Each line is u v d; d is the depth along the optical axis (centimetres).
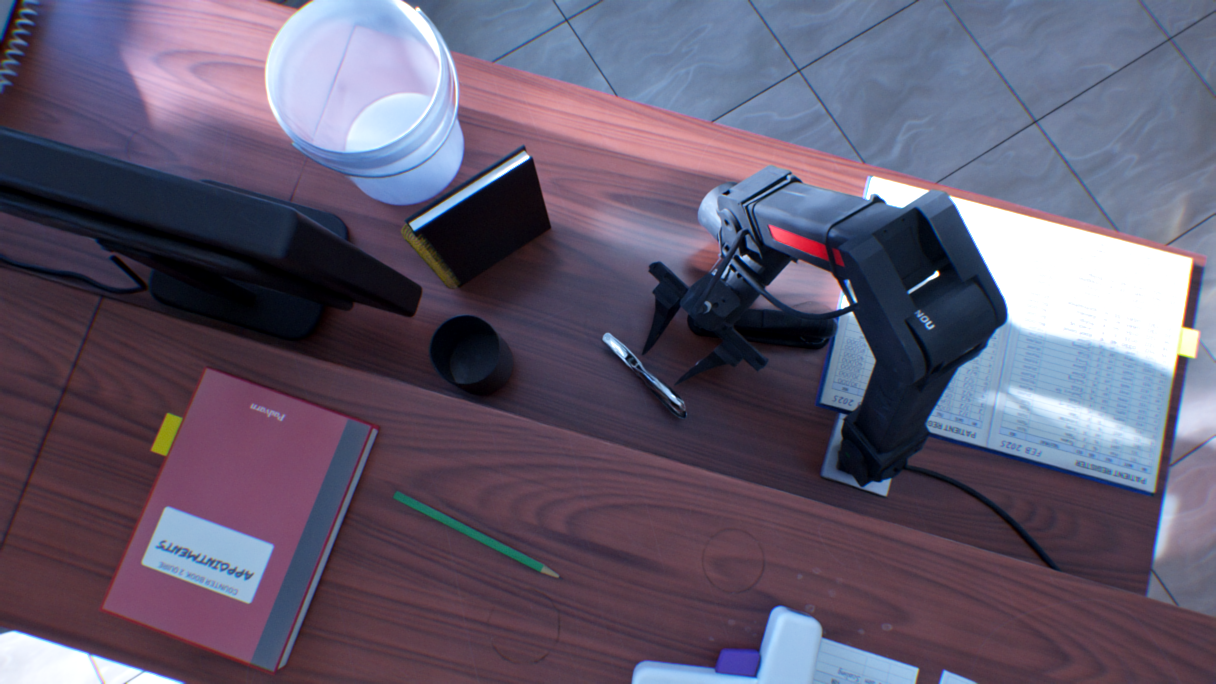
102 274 95.3
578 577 65.6
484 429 67.5
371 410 67.8
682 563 65.8
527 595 65.4
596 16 182.7
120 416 67.6
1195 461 166.9
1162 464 92.2
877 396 68.5
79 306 69.1
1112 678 64.5
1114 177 176.9
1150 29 182.7
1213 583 162.9
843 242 57.3
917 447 79.6
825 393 92.2
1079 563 90.3
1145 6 183.7
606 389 93.3
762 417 92.9
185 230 54.1
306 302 93.6
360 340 94.1
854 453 79.1
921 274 56.6
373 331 94.3
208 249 58.5
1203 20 183.2
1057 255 95.0
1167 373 92.8
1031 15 183.2
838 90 180.0
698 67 180.7
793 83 180.2
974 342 55.5
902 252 55.6
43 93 99.0
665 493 66.8
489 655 64.6
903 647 64.8
